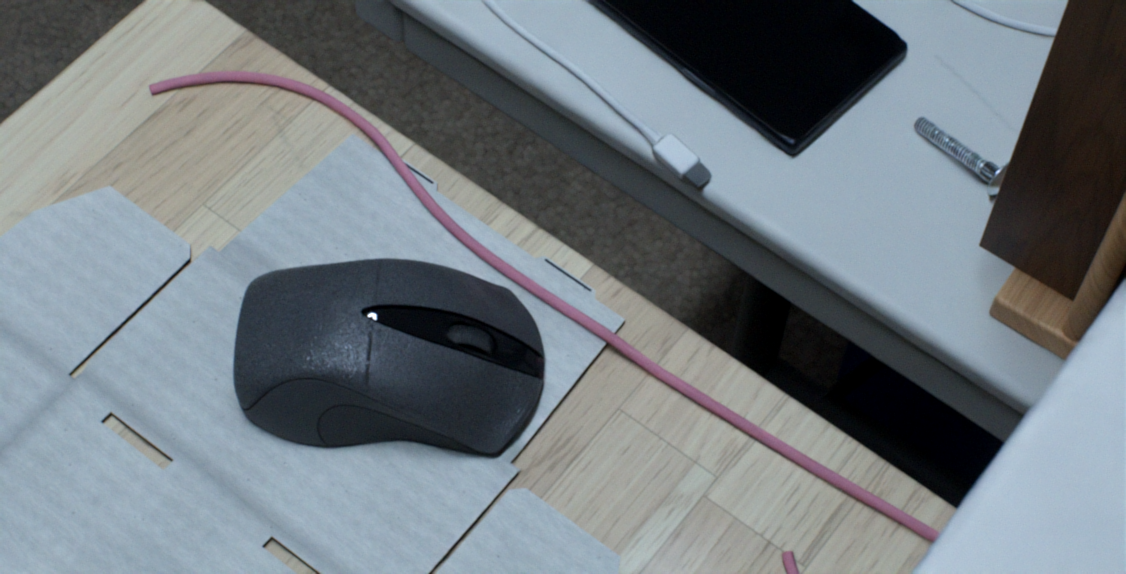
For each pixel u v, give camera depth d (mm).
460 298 687
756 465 690
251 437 683
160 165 744
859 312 747
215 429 684
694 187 754
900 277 734
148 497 669
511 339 692
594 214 1638
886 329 743
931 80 783
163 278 715
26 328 701
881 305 729
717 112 770
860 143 765
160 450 679
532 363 694
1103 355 156
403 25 819
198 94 762
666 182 765
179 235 728
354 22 1732
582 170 1660
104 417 684
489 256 722
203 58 772
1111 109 632
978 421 745
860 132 768
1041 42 796
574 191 1649
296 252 723
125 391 690
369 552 663
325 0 1743
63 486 670
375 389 663
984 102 778
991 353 718
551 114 791
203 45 775
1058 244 698
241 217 734
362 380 662
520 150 1668
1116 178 654
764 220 745
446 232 731
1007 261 724
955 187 756
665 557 670
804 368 1570
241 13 1731
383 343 667
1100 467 151
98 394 689
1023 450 151
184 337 702
